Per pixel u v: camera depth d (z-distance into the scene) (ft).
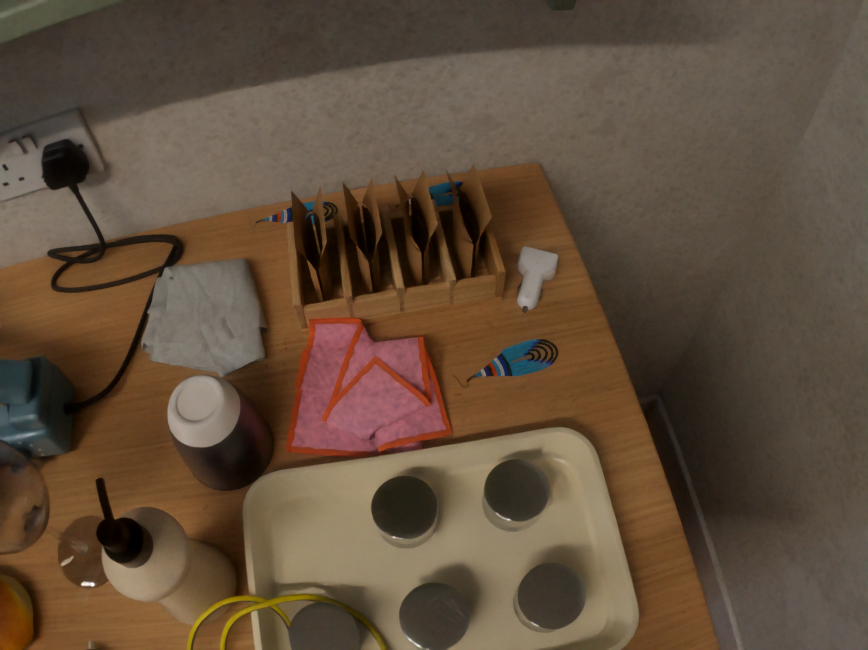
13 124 1.724
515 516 1.606
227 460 1.639
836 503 2.745
